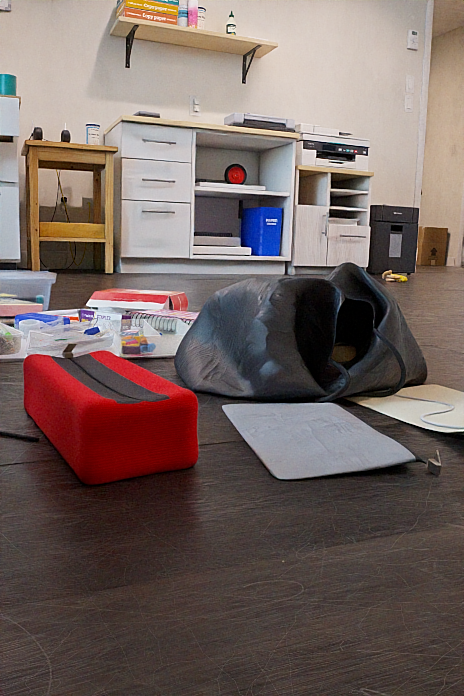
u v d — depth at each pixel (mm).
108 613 275
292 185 3212
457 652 254
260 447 499
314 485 433
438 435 558
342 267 718
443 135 6208
